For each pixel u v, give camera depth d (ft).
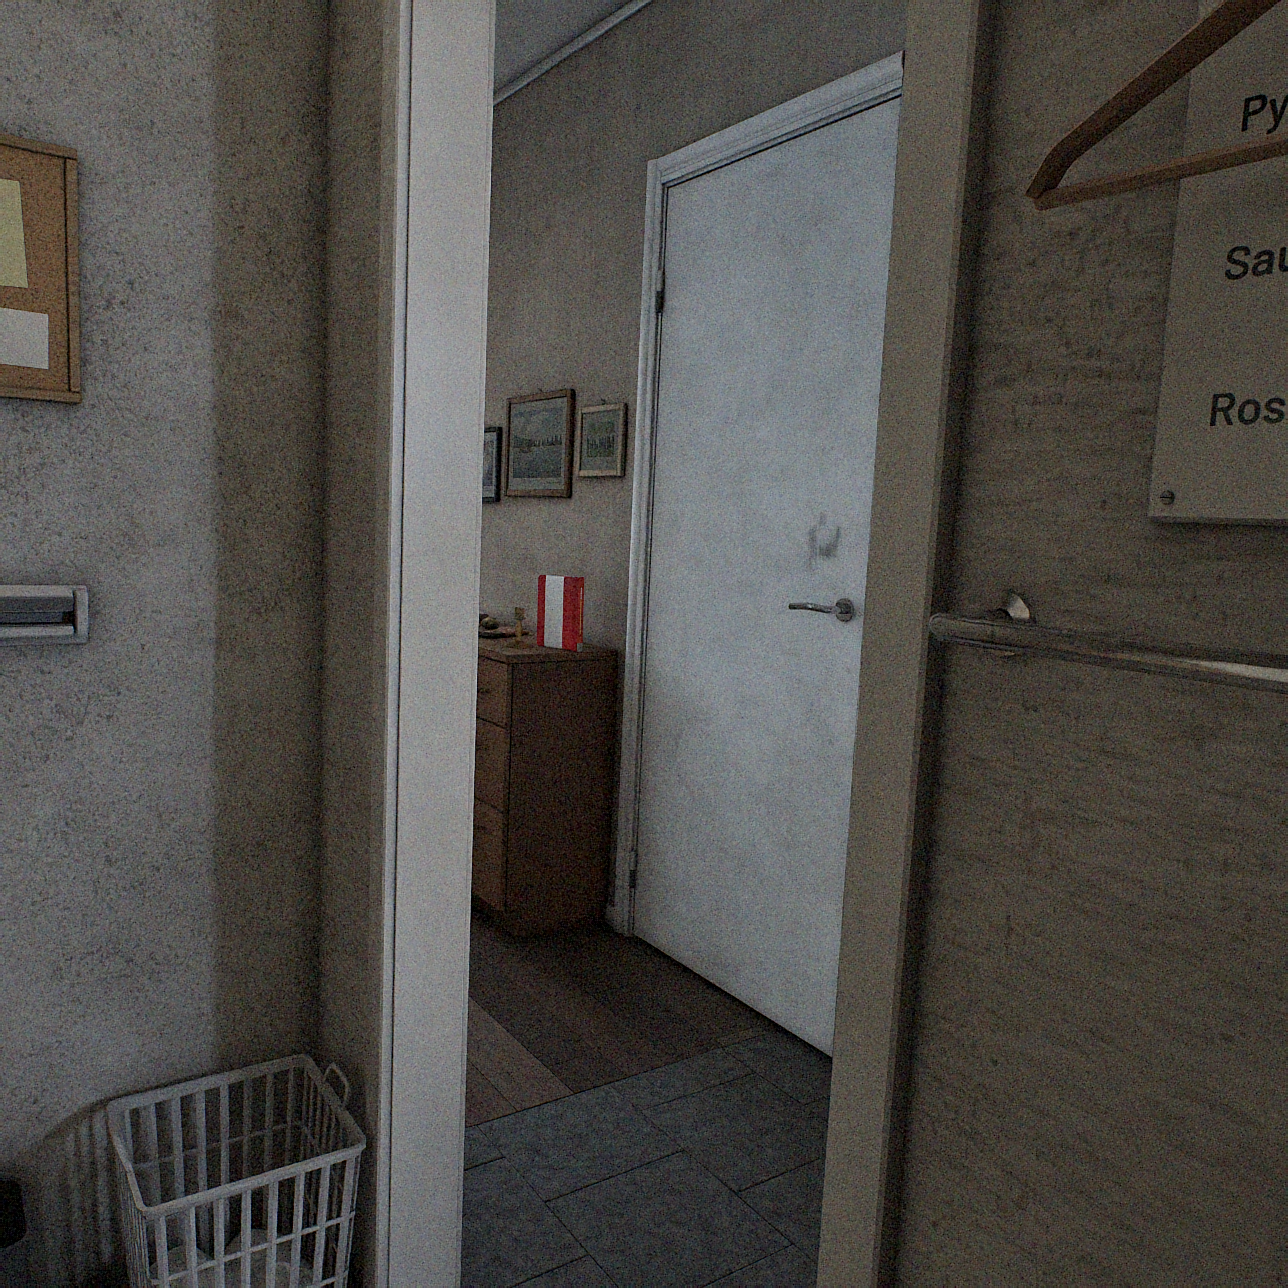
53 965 4.859
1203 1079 1.695
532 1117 6.763
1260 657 1.384
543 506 10.883
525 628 11.287
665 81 8.923
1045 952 1.929
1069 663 1.871
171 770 5.044
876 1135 2.210
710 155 8.399
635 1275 5.393
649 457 9.234
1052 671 1.899
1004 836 1.995
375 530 4.533
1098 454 1.813
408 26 4.189
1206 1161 1.694
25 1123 4.875
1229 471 1.607
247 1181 4.447
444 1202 4.951
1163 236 1.708
